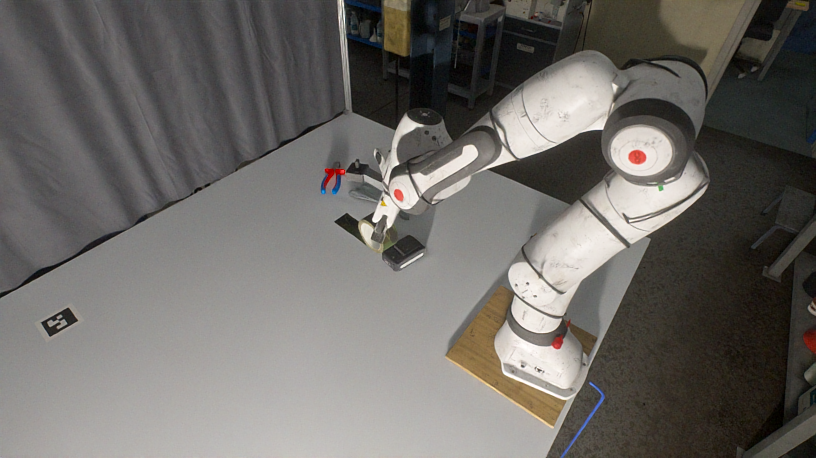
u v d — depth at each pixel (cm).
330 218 139.2
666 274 246.9
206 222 135.6
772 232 251.2
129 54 112.9
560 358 94.9
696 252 261.1
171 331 106.6
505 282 122.3
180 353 102.3
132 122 122.2
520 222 141.4
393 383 98.9
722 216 287.3
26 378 96.3
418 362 103.0
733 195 304.9
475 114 377.1
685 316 225.6
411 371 101.2
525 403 95.7
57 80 103.0
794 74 472.5
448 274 123.7
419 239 133.7
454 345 105.7
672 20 351.6
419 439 90.0
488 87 389.9
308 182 152.7
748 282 244.8
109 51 109.9
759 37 428.1
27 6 93.6
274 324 109.2
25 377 96.4
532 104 62.1
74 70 106.1
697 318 225.0
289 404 94.4
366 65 444.8
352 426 91.5
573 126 61.3
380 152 95.9
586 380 197.0
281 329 108.2
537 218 143.2
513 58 392.1
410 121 82.1
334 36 169.3
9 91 97.9
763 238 255.5
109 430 88.9
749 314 228.1
